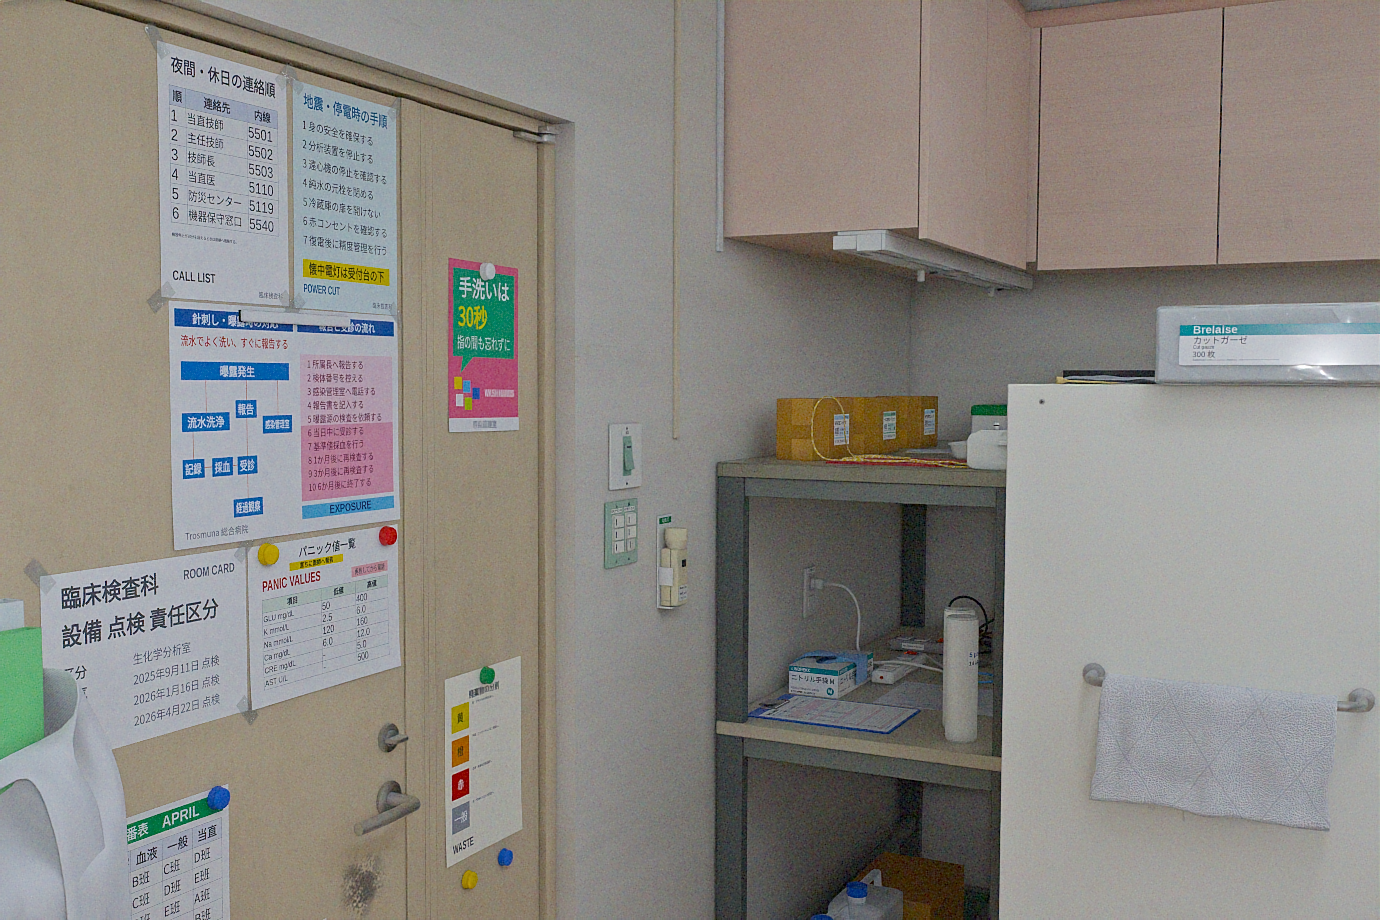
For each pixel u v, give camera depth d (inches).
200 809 65.81
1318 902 71.11
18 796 40.50
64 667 58.73
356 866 76.16
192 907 65.54
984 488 101.45
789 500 125.82
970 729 105.49
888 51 104.18
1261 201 123.39
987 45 117.47
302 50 69.90
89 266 59.31
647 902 103.08
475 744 85.96
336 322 72.89
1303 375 68.56
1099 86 129.34
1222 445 72.18
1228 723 70.22
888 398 125.30
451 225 82.25
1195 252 126.15
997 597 101.24
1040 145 132.11
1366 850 69.96
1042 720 77.23
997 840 102.12
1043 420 76.40
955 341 154.50
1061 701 76.69
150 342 62.37
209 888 66.47
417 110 79.06
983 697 120.53
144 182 61.82
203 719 65.82
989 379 152.94
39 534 57.47
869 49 104.86
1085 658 75.97
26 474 56.84
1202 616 73.05
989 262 133.20
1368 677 69.54
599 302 94.24
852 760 107.28
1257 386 71.28
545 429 91.35
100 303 59.88
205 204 65.00
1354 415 69.25
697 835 110.48
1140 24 127.39
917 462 107.49
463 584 84.37
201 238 64.84
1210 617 72.87
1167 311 71.17
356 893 76.23
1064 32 130.57
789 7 107.68
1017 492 77.26
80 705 40.81
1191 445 72.89
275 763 70.28
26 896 38.21
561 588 92.95
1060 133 131.19
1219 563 72.53
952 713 105.69
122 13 60.55
